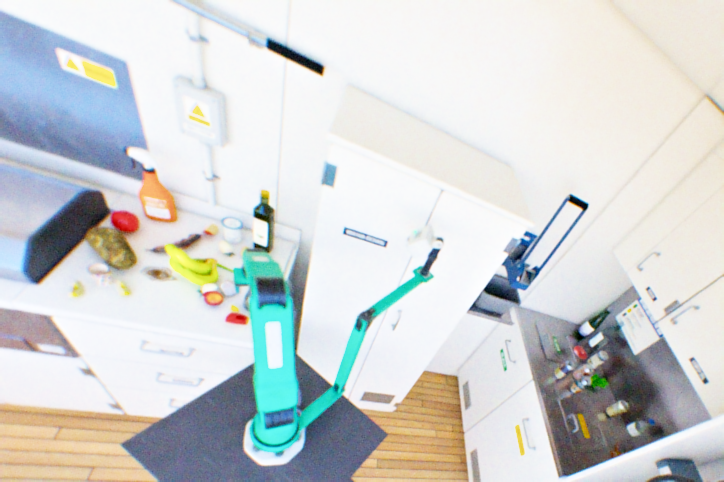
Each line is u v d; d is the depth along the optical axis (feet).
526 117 3.808
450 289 4.206
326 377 5.666
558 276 5.982
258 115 3.501
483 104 3.654
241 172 3.975
